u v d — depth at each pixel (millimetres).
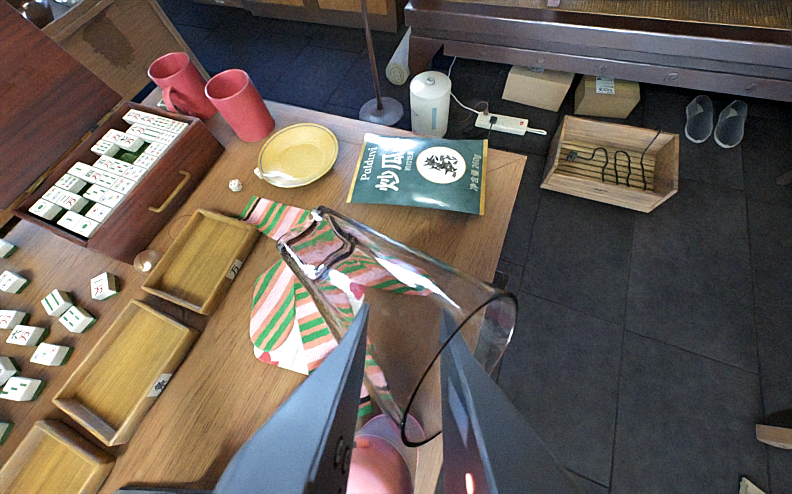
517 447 70
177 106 585
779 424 880
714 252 1117
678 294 1068
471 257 416
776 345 967
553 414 953
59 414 386
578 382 984
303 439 70
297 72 1901
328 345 380
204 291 434
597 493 859
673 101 1452
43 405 394
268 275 424
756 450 860
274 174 508
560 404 963
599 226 1214
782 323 992
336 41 2001
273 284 422
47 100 467
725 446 872
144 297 448
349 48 1949
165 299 442
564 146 1333
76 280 475
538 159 1394
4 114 435
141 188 450
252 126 536
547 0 1163
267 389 371
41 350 406
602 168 1260
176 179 496
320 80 1838
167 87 533
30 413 391
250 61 2014
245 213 491
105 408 378
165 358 397
